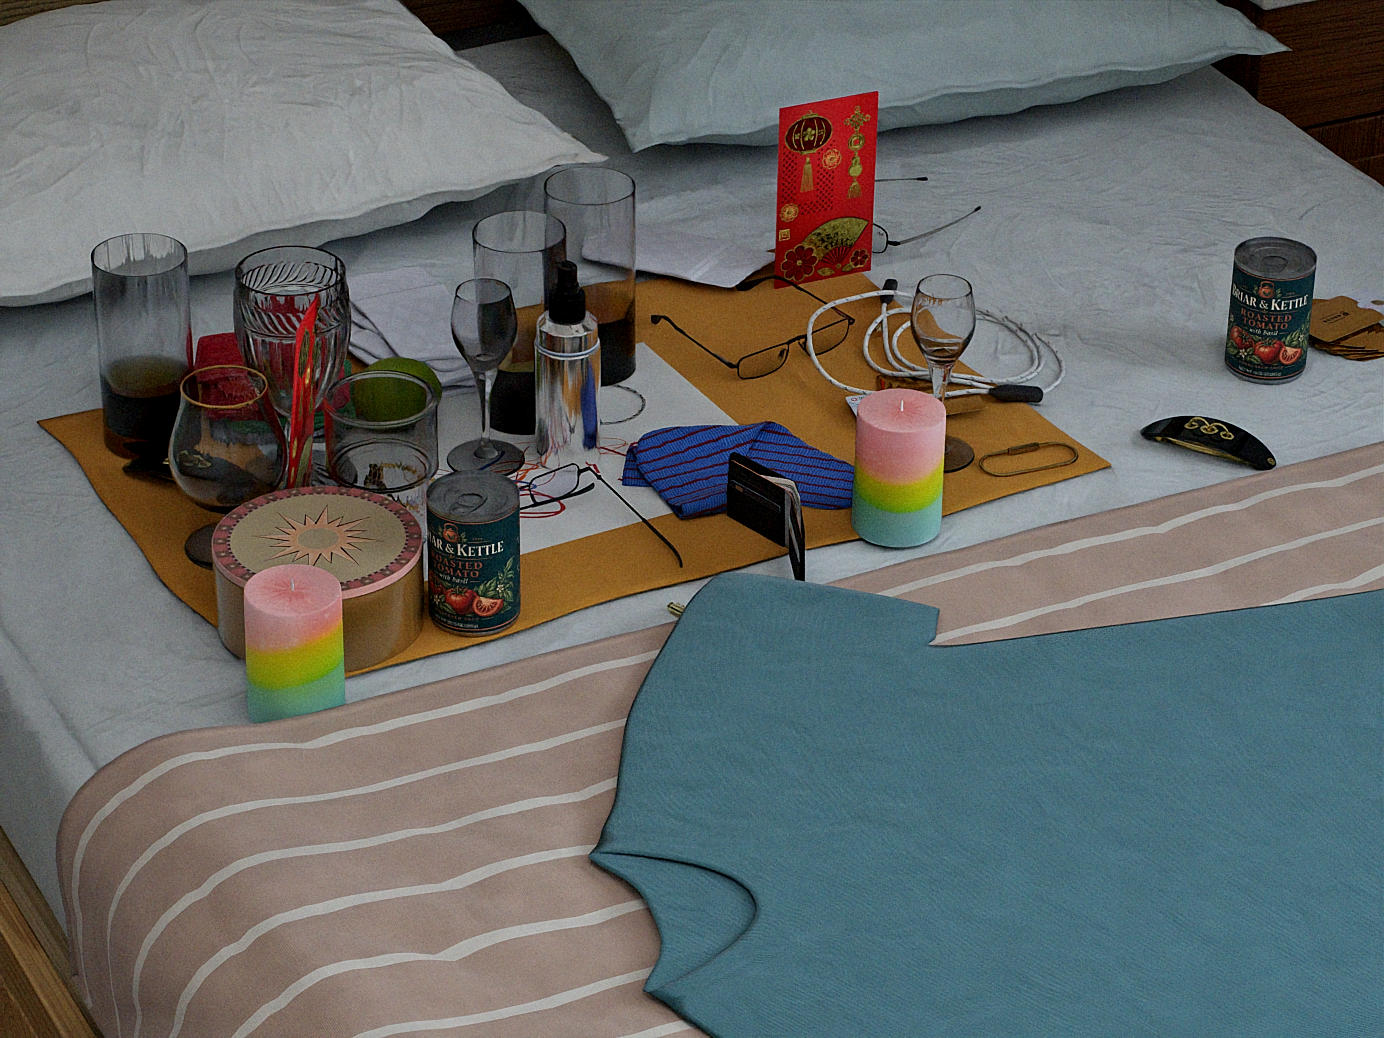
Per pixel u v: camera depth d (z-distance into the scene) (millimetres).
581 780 2741
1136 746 2775
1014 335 3356
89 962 2726
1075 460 3161
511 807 2706
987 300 3402
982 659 2866
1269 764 2762
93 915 2699
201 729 2755
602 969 2560
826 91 3539
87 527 3038
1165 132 3694
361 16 3541
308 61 3418
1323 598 2953
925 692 2824
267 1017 2507
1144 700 2824
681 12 3571
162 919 2608
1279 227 3540
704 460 3127
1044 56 3617
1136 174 3617
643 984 2548
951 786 2726
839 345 3314
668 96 3496
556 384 3083
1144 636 2897
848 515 3081
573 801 2721
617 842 2660
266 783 2705
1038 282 3440
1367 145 4049
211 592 2956
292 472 2979
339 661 2798
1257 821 2703
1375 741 2790
